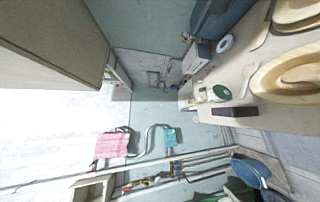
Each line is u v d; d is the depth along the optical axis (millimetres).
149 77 720
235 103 225
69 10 207
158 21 315
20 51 131
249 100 192
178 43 415
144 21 313
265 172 667
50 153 605
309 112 118
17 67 160
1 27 113
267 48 161
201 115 384
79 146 659
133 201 638
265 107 165
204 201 696
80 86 265
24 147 582
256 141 814
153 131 839
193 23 240
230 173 909
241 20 208
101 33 335
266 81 146
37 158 581
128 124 800
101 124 744
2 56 132
